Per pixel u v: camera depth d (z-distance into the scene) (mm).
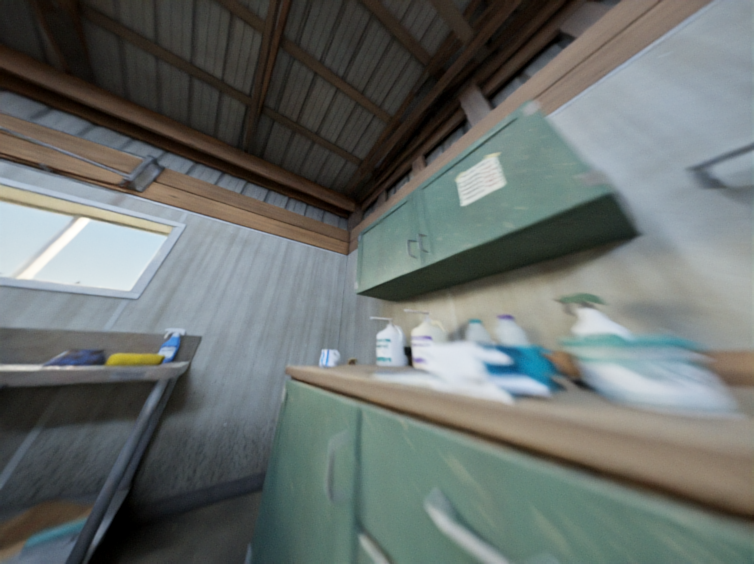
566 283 733
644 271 600
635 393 256
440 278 998
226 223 1819
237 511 1073
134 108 1825
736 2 628
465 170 866
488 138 814
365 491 394
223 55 1853
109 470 1003
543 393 330
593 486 192
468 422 283
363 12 1764
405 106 2224
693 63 659
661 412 224
